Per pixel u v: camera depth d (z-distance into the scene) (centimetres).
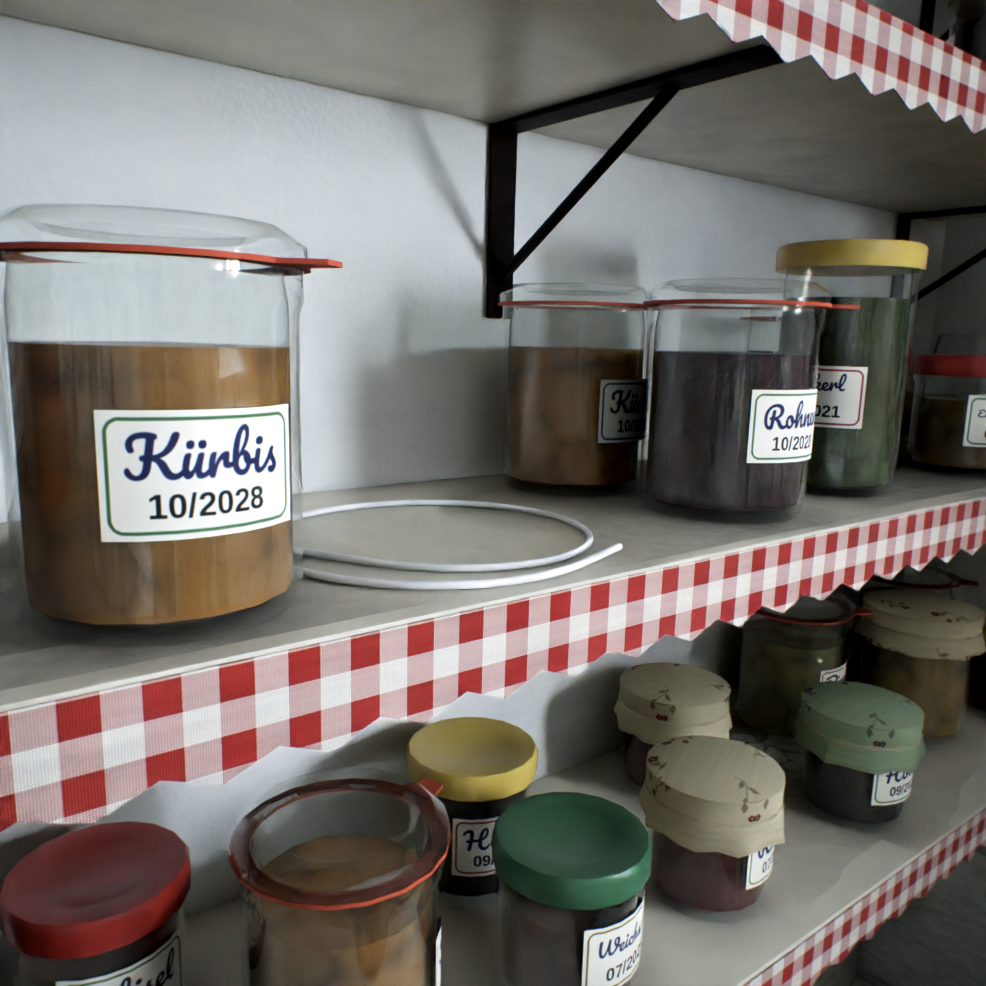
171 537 27.3
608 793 73.2
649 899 59.4
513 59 47.0
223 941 54.2
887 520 53.4
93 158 46.0
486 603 34.2
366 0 39.2
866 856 65.1
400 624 31.7
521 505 54.3
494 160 61.5
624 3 38.8
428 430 62.4
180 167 48.8
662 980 51.9
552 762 76.5
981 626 82.1
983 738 85.4
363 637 30.6
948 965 113.3
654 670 74.8
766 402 48.1
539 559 39.7
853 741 66.6
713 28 41.6
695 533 47.6
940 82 48.9
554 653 36.8
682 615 42.0
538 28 42.2
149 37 45.0
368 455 59.6
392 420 60.3
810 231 87.7
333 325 56.3
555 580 37.6
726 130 61.4
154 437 26.6
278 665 28.6
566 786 74.2
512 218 63.3
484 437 65.7
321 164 54.0
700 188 76.3
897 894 63.8
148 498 26.9
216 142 49.9
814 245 57.2
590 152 67.7
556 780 75.1
